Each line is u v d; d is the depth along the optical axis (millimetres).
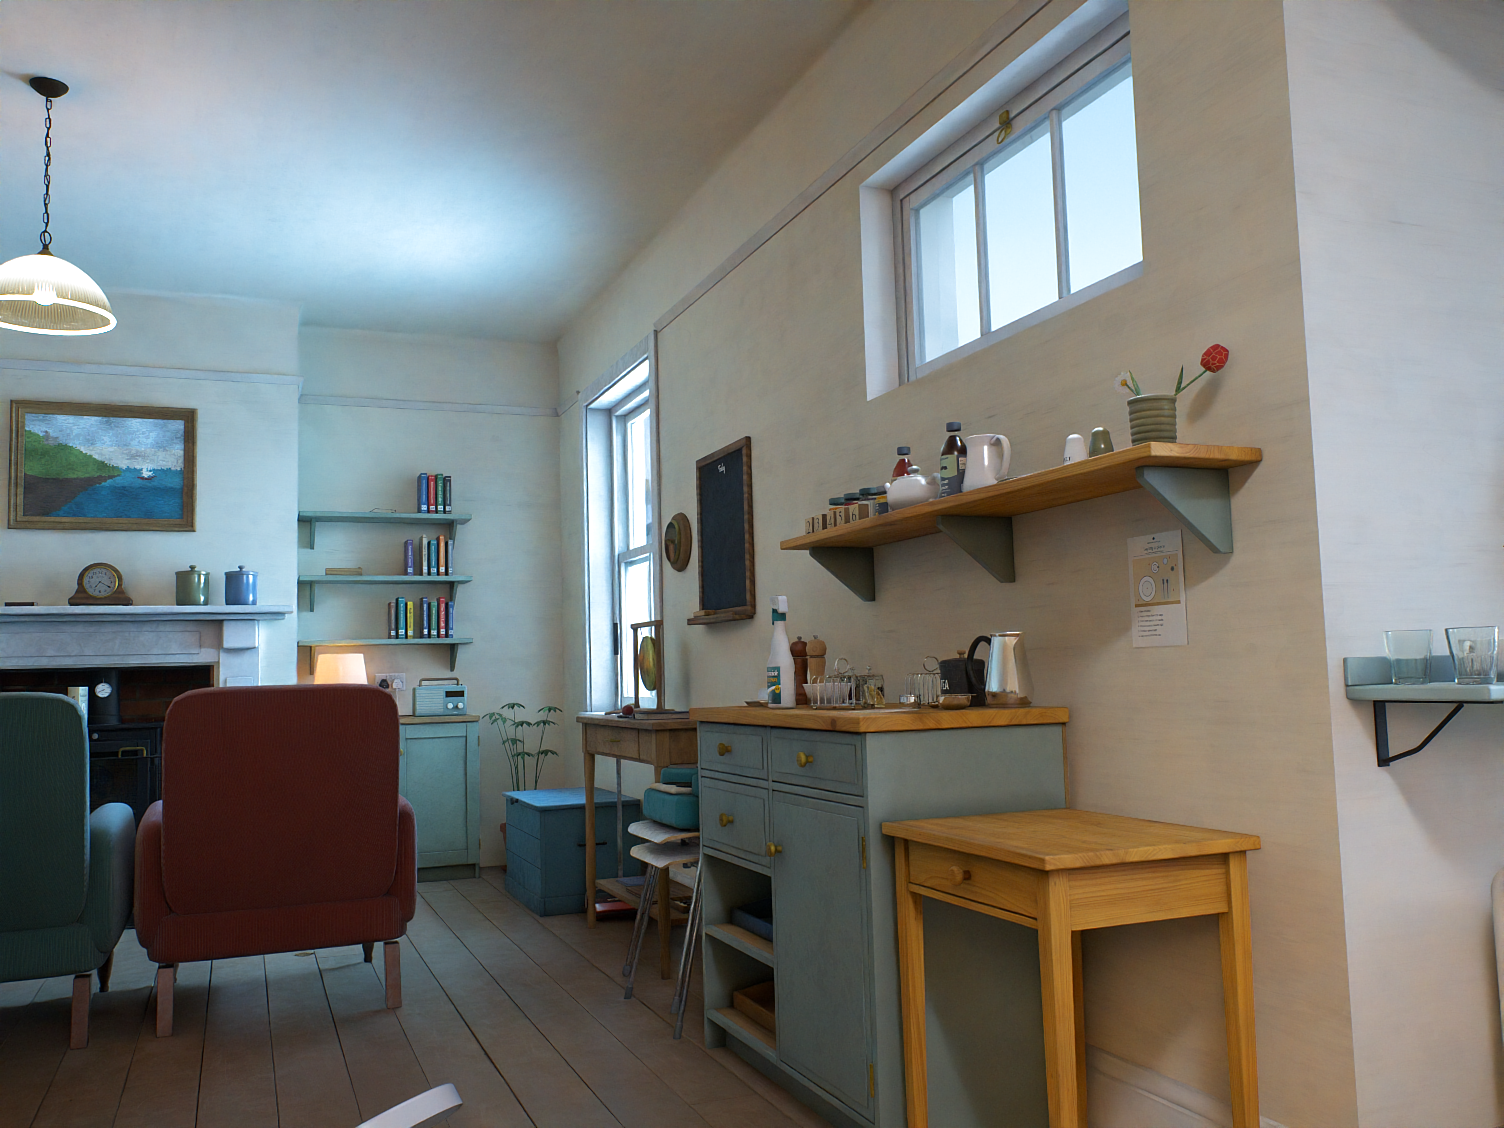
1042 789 2525
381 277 5603
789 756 2711
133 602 5553
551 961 4218
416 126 4091
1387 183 2128
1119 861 1931
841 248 3597
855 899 2417
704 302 4660
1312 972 2003
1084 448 2366
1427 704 2052
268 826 3533
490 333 6555
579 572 6345
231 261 5339
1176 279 2307
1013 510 2677
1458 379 2149
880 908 2367
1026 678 2587
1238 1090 2013
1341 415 2039
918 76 3194
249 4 3333
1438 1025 1998
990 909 2057
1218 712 2200
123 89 3785
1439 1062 1991
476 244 5213
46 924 3364
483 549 6552
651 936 4578
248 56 3608
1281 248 2074
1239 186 2162
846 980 2450
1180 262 2297
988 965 2442
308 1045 3311
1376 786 1995
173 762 3452
